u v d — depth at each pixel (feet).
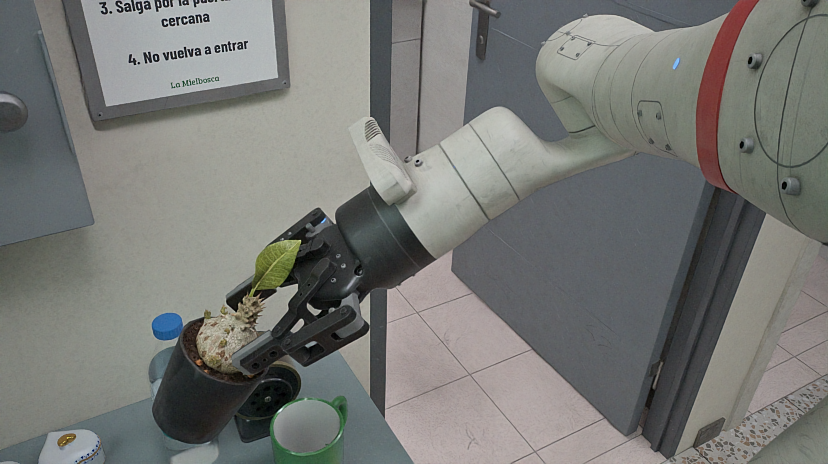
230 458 2.829
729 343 5.867
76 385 2.866
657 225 5.588
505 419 6.825
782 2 0.731
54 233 2.250
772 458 0.890
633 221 5.799
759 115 0.733
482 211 1.663
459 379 7.236
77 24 2.154
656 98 1.062
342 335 1.623
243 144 2.680
